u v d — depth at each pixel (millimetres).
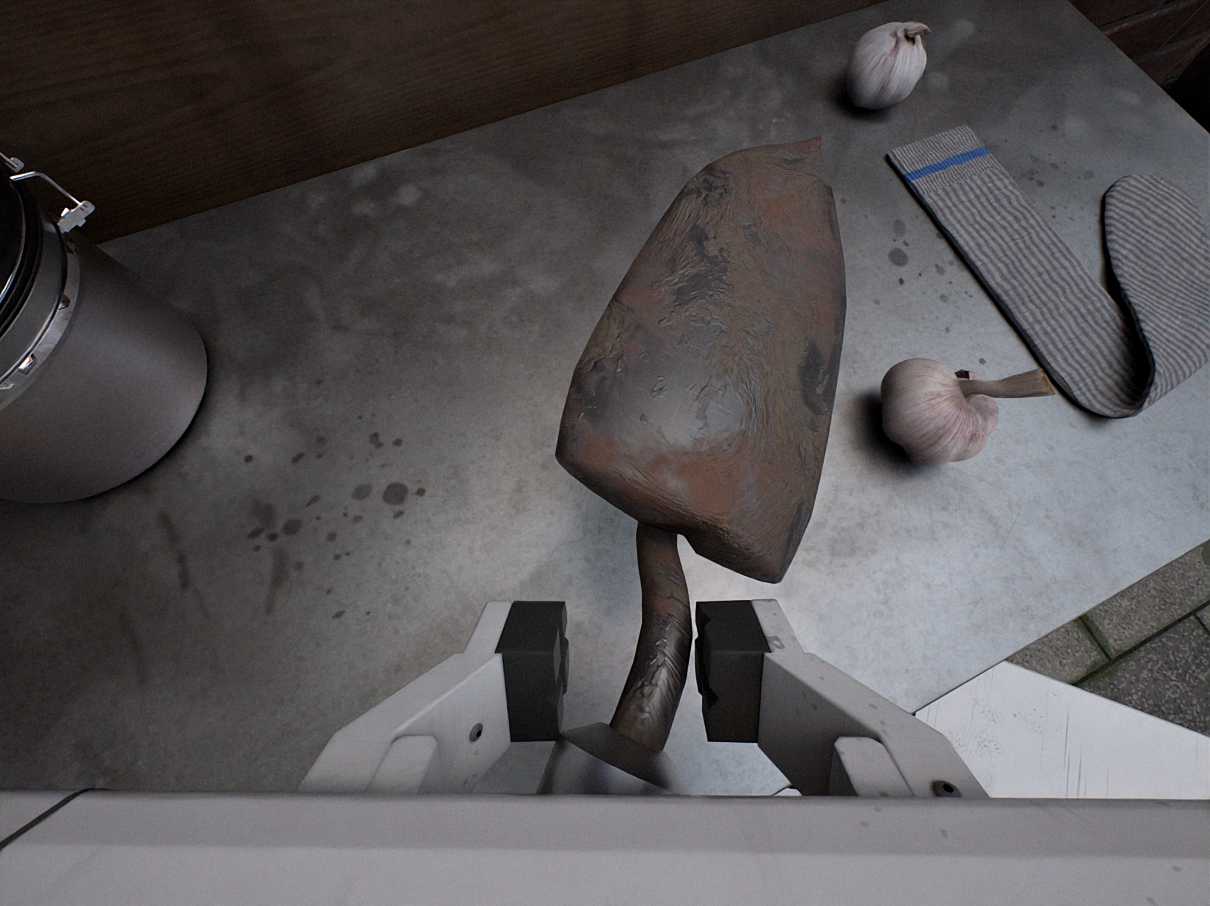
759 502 108
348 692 233
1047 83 371
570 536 258
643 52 347
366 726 65
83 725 225
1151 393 271
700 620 90
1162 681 1020
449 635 242
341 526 256
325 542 253
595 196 326
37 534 250
